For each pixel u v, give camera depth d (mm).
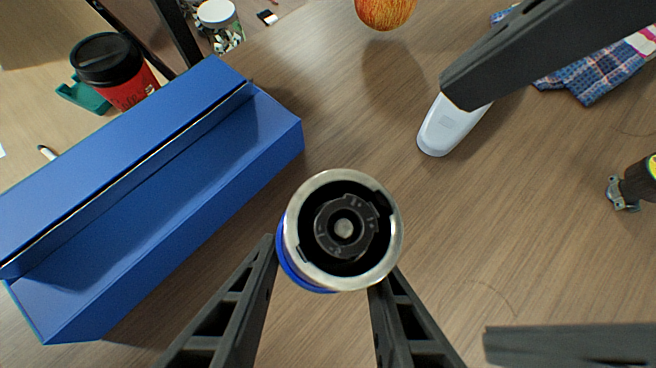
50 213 226
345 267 83
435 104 313
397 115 333
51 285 204
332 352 231
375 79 357
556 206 287
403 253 266
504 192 293
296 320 241
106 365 226
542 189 295
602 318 244
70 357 228
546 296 251
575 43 61
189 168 245
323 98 343
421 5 419
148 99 276
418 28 398
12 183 442
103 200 213
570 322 243
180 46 410
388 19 331
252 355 74
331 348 232
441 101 314
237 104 265
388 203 67
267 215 280
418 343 63
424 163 307
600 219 282
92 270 208
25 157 462
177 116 268
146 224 223
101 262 211
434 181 298
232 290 79
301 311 244
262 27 630
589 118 335
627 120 334
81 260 211
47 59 554
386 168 303
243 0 669
